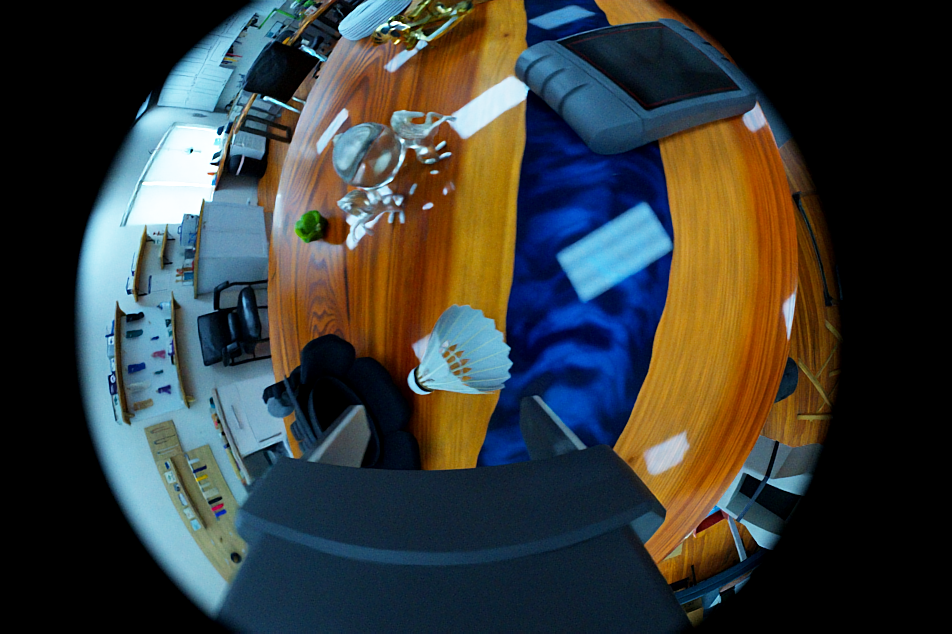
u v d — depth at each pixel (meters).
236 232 1.482
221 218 1.348
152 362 0.767
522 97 0.139
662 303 0.123
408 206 0.205
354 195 0.157
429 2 0.099
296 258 0.316
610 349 0.145
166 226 0.953
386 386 0.205
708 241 0.098
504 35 0.123
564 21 0.087
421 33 0.135
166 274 1.039
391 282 0.225
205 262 1.188
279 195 0.349
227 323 1.466
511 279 0.172
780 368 0.064
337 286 0.267
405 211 0.208
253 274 1.772
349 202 0.154
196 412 1.027
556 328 0.162
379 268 0.230
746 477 0.126
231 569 0.483
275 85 0.890
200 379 1.171
